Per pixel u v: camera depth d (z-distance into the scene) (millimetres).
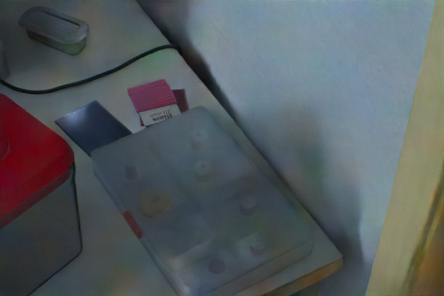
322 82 904
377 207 891
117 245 980
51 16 1252
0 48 1145
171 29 1308
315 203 1040
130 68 1224
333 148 938
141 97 1161
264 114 1087
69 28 1229
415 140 748
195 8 1177
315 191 1027
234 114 1189
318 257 966
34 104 1166
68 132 1121
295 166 1056
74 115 1146
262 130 1114
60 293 929
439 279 896
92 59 1240
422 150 743
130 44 1267
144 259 965
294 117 1005
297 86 965
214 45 1162
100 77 1206
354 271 1006
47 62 1236
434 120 708
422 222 788
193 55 1258
